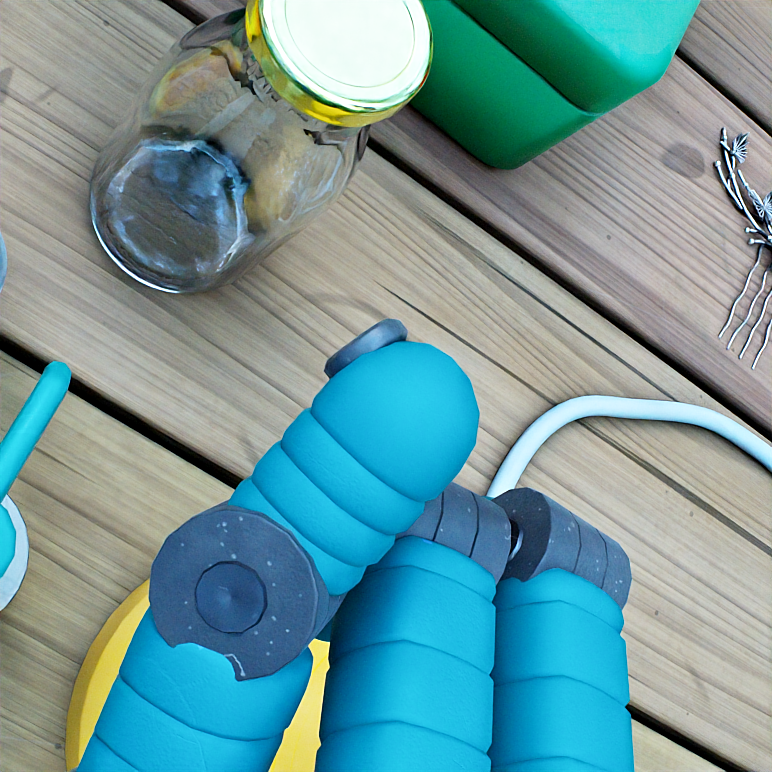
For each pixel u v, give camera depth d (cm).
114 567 35.0
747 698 45.6
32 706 33.1
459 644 11.8
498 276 43.6
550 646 12.8
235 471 37.5
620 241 46.7
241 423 37.8
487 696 11.8
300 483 10.5
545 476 42.9
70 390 37.1
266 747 11.1
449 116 42.2
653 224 47.7
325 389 10.6
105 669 33.1
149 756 10.8
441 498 12.8
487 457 41.9
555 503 14.1
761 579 47.0
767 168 51.7
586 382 44.6
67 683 33.7
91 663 33.6
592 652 13.0
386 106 25.9
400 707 11.0
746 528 47.1
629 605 43.6
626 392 45.4
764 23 53.6
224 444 37.4
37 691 33.2
